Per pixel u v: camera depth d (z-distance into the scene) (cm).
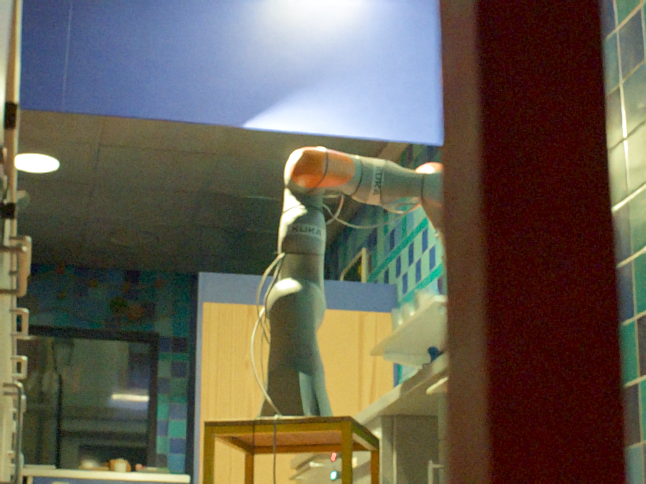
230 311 606.5
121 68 447.3
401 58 478.0
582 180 94.9
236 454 589.0
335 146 662.9
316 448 405.2
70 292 850.7
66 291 850.1
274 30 467.1
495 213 92.4
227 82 456.7
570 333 91.3
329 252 783.6
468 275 94.3
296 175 402.2
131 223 774.6
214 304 605.3
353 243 726.4
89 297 847.0
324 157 401.4
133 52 450.1
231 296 608.6
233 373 598.9
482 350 90.1
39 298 843.8
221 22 462.3
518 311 90.8
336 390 610.1
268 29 466.6
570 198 94.2
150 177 700.5
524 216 92.9
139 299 859.6
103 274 860.1
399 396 391.9
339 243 759.6
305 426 366.5
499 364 89.4
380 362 619.7
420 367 559.8
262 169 692.1
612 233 94.3
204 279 607.3
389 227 655.2
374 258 679.6
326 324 617.6
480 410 89.7
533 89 95.9
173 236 799.9
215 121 451.5
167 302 867.0
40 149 658.0
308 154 401.2
